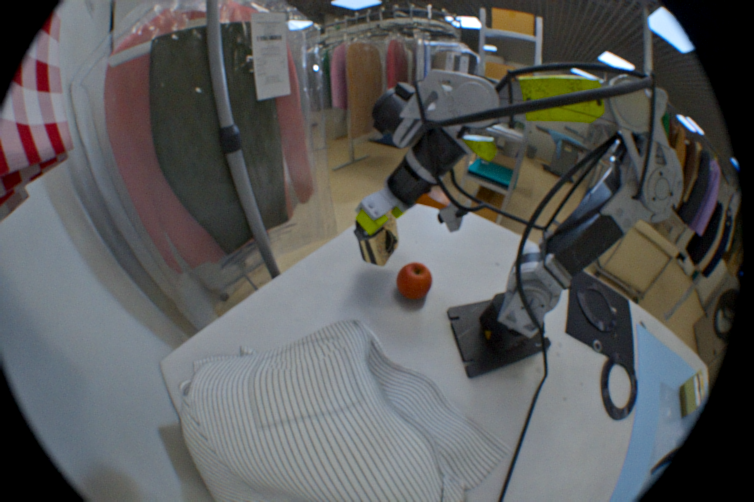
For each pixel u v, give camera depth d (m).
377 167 3.125
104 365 0.105
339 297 0.381
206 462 0.103
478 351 0.278
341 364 0.225
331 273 0.425
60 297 0.073
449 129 0.198
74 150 0.150
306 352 0.247
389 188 0.286
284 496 0.103
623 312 0.253
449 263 0.437
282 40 0.320
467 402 0.227
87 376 0.065
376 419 0.167
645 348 0.155
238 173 0.376
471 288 0.384
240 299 1.397
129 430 0.074
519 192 2.616
